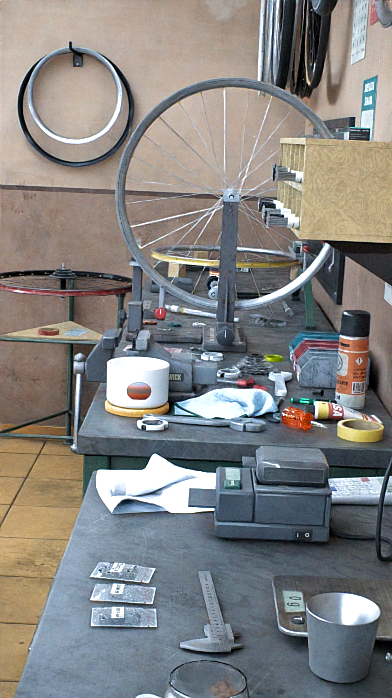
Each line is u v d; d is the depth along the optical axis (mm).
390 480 1834
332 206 1969
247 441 2010
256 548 1550
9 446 4926
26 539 3814
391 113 2491
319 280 3702
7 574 3506
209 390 2405
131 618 1290
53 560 3637
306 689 1156
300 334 2786
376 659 1231
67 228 4853
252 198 4814
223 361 2728
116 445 2008
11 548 3725
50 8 4662
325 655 1166
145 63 4703
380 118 2649
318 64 3453
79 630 1269
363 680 1181
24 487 4369
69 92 4732
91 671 1173
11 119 4759
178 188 4810
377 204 1967
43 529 3917
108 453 2011
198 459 2013
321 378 2472
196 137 4764
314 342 2673
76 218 4843
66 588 1384
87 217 4842
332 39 3808
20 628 3129
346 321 2262
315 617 1164
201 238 4854
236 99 4728
